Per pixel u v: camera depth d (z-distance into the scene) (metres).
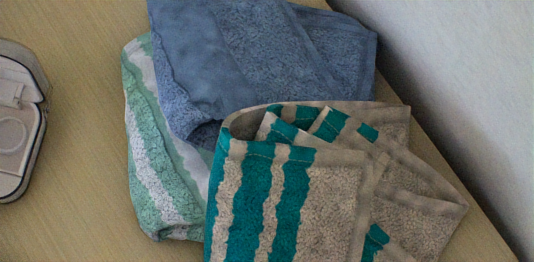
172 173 0.537
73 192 0.572
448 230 0.544
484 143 0.524
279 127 0.494
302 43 0.554
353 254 0.516
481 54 0.457
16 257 0.560
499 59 0.440
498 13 0.413
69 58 0.598
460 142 0.560
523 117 0.453
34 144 0.565
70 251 0.561
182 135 0.517
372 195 0.533
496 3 0.409
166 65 0.532
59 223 0.566
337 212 0.509
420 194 0.549
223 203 0.504
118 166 0.576
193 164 0.539
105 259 0.559
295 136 0.496
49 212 0.568
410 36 0.533
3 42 0.520
